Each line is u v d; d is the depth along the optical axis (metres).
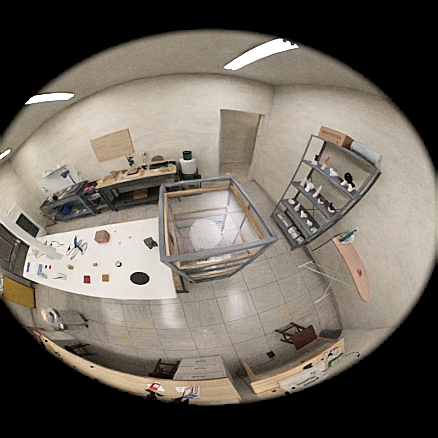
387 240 0.503
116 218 2.340
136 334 0.867
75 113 0.684
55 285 0.528
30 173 0.926
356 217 0.961
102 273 0.779
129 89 0.785
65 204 2.221
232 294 1.446
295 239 1.928
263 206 2.649
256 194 2.938
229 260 0.711
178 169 2.595
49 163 1.174
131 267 0.866
